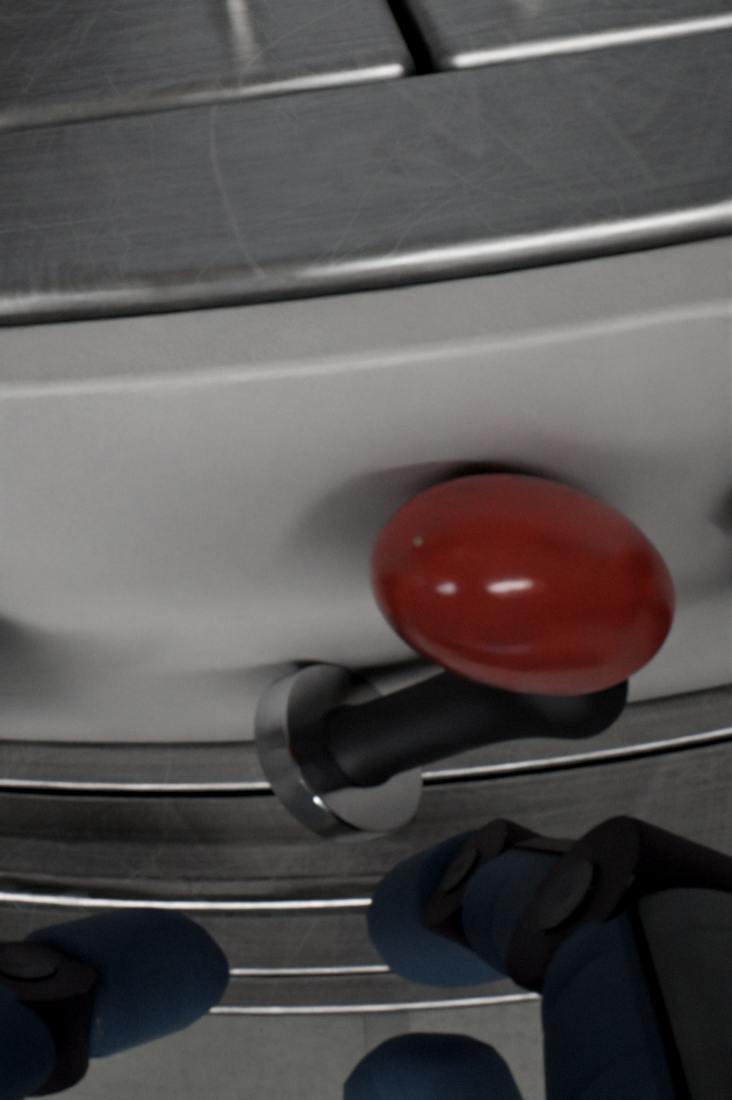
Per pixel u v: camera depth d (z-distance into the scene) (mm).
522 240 156
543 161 173
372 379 146
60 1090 56
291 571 188
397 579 133
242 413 153
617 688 169
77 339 162
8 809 268
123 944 76
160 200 188
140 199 190
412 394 148
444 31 238
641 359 143
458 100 200
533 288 150
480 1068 59
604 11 230
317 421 153
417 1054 62
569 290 148
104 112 241
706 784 225
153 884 210
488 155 179
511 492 140
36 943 76
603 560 130
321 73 233
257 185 186
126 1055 369
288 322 156
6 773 281
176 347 155
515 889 55
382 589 136
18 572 194
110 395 151
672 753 240
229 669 229
